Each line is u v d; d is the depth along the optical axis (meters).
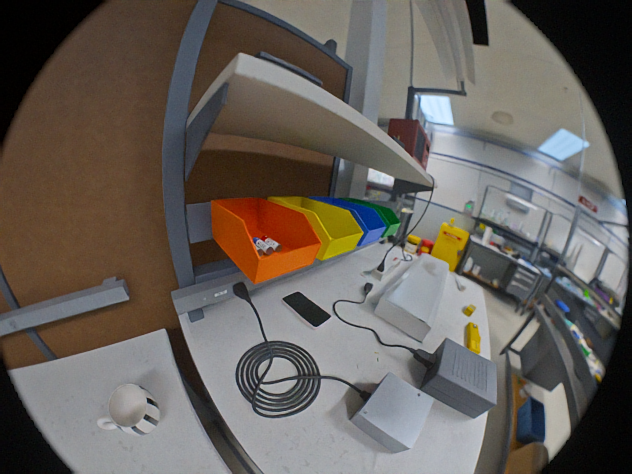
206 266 0.387
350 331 0.444
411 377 0.312
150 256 0.363
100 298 0.239
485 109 1.372
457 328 0.455
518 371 0.836
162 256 0.388
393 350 0.388
